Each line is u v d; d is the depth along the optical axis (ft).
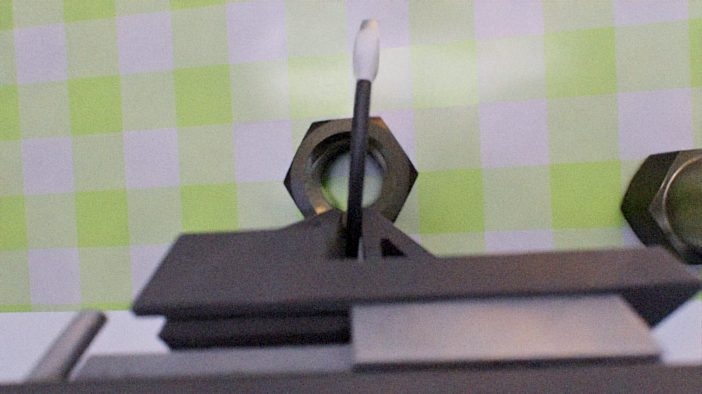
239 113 0.493
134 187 0.513
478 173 0.459
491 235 0.459
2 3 0.531
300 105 0.484
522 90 0.451
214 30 0.495
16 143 0.532
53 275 0.530
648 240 0.422
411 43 0.466
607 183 0.442
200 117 0.500
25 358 0.540
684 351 0.439
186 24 0.500
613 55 0.439
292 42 0.483
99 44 0.515
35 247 0.532
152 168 0.509
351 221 0.293
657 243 0.411
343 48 0.476
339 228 0.269
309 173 0.382
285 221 0.489
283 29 0.484
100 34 0.514
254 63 0.490
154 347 0.517
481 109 0.457
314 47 0.480
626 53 0.437
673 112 0.433
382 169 0.410
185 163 0.503
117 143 0.514
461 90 0.460
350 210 0.287
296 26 0.482
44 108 0.526
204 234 0.177
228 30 0.493
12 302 0.538
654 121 0.435
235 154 0.495
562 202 0.449
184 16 0.500
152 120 0.508
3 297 0.540
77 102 0.520
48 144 0.527
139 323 0.519
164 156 0.507
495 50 0.454
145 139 0.509
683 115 0.431
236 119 0.494
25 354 0.540
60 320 0.533
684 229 0.370
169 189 0.507
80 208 0.523
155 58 0.506
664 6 0.432
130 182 0.513
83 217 0.522
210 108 0.498
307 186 0.379
